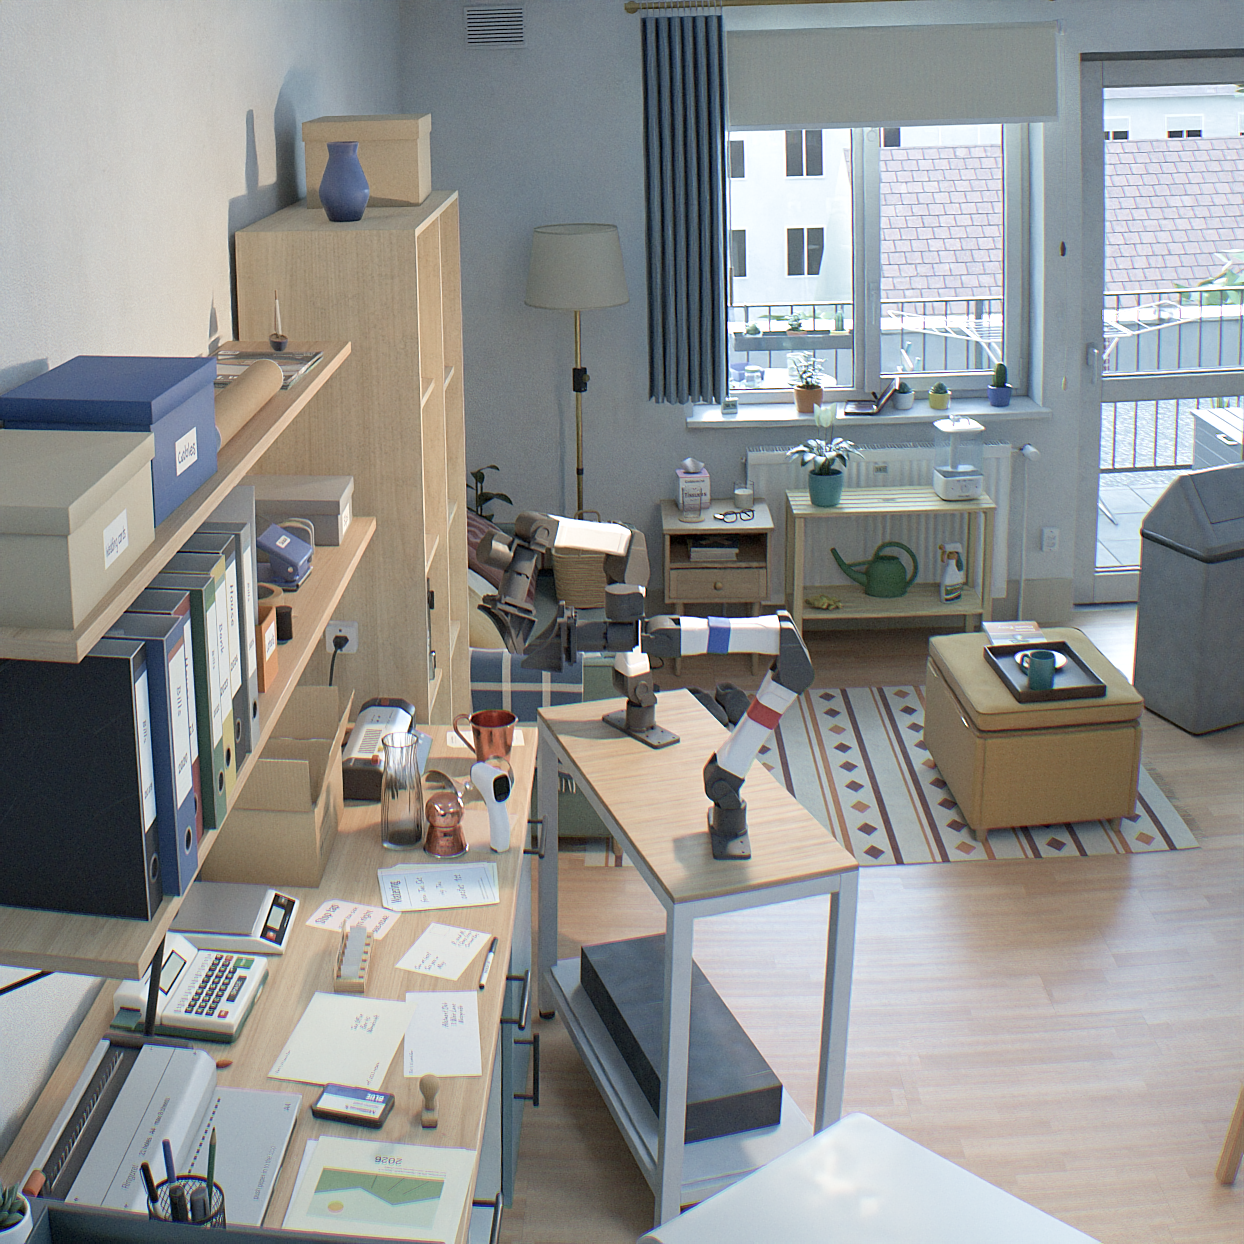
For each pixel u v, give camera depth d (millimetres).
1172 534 4707
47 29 2291
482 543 3146
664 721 3321
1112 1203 2528
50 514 1588
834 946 2628
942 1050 3139
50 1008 2090
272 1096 1946
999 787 4036
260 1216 1695
